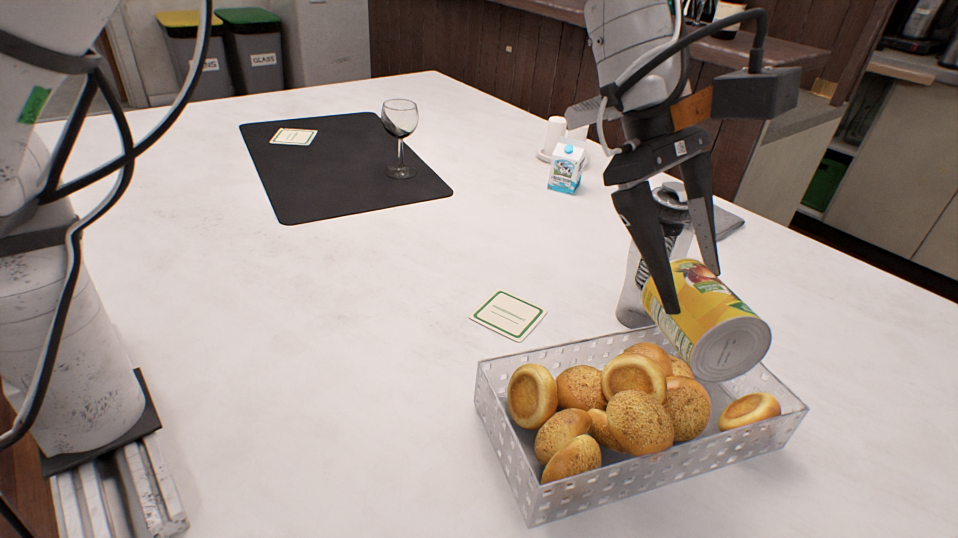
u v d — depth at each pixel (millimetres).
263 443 581
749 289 897
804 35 1604
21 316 420
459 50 2110
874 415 682
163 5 3317
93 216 435
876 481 600
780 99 387
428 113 1500
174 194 1016
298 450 577
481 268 889
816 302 880
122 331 706
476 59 2044
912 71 2178
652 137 458
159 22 3184
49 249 437
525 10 1627
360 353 705
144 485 500
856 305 881
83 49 337
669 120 453
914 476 609
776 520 551
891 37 2412
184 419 599
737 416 605
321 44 3457
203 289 790
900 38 2401
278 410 619
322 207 1009
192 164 1127
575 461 508
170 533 486
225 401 624
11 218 375
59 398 474
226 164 1139
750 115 391
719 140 1371
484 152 1298
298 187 1068
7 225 375
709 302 461
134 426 545
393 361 697
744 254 990
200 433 586
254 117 1376
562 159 1104
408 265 880
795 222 2831
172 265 832
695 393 604
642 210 433
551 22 1691
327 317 759
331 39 3481
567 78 1711
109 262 826
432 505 537
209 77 3302
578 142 1101
